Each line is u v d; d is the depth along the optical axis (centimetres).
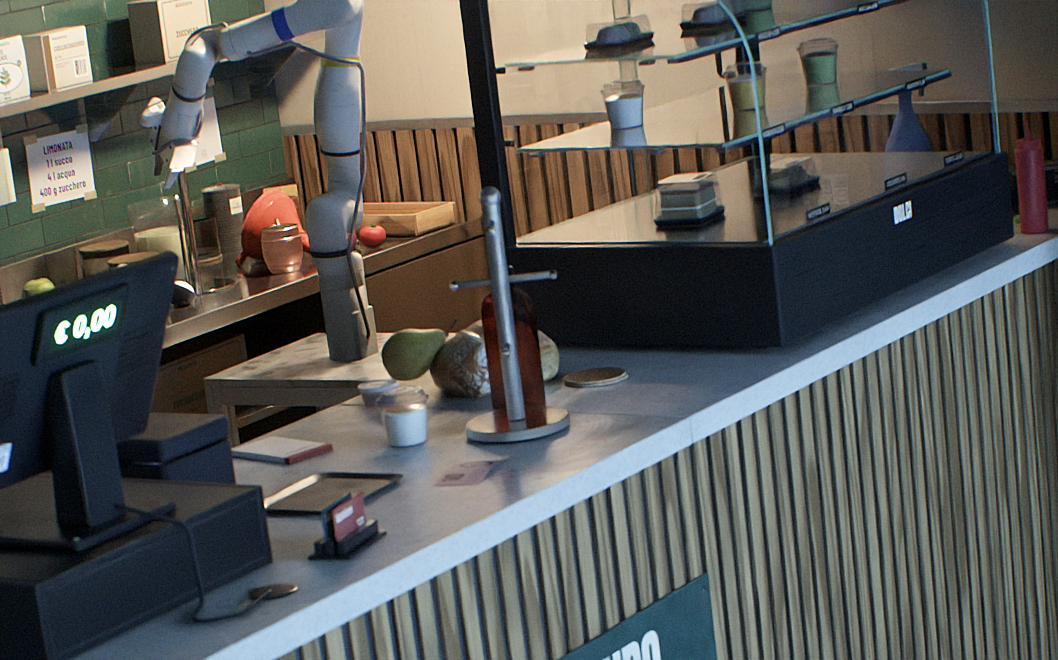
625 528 379.2
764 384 400.3
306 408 589.8
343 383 517.9
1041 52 533.7
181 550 321.2
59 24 581.9
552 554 364.5
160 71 580.6
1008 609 489.6
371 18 623.4
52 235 586.6
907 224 446.3
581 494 361.7
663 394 398.8
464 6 426.5
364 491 363.4
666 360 421.2
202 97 529.2
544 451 373.9
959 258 463.7
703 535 397.3
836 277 426.7
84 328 312.6
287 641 312.7
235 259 602.8
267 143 644.5
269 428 597.7
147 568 316.5
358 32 519.1
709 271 417.4
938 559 463.5
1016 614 493.7
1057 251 486.5
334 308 532.3
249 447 394.2
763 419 409.3
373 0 621.4
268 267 575.9
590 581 372.9
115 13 596.4
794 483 418.8
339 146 523.6
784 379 405.2
